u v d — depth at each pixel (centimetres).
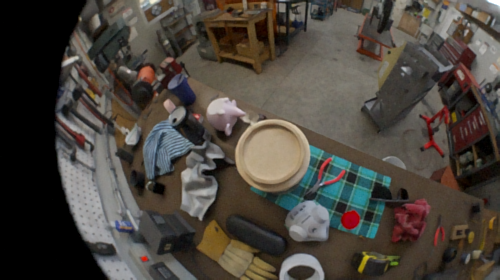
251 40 142.8
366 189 34.4
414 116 172.7
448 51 187.3
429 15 310.1
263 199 32.0
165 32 178.7
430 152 142.8
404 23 377.2
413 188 34.1
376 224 29.0
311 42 250.7
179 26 209.3
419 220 23.7
